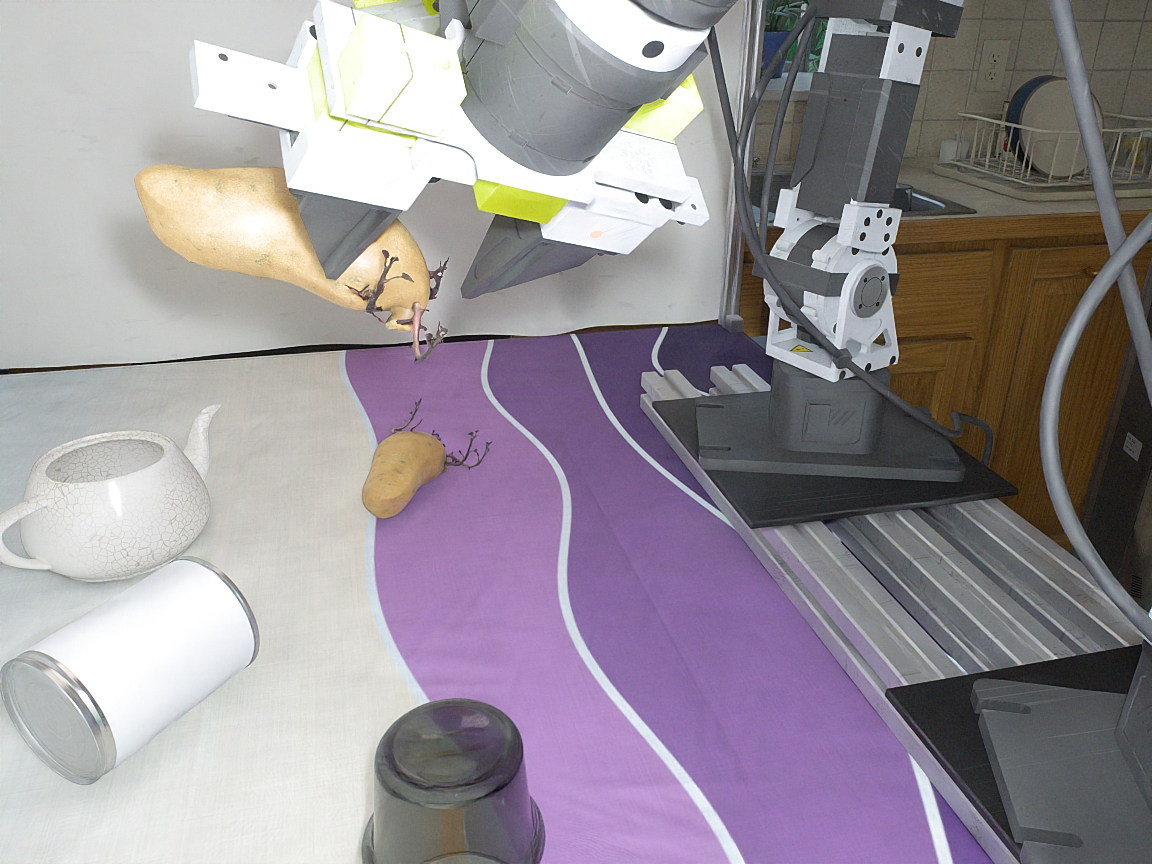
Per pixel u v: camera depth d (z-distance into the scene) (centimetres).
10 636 63.1
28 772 52.3
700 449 78.3
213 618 54.8
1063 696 50.8
